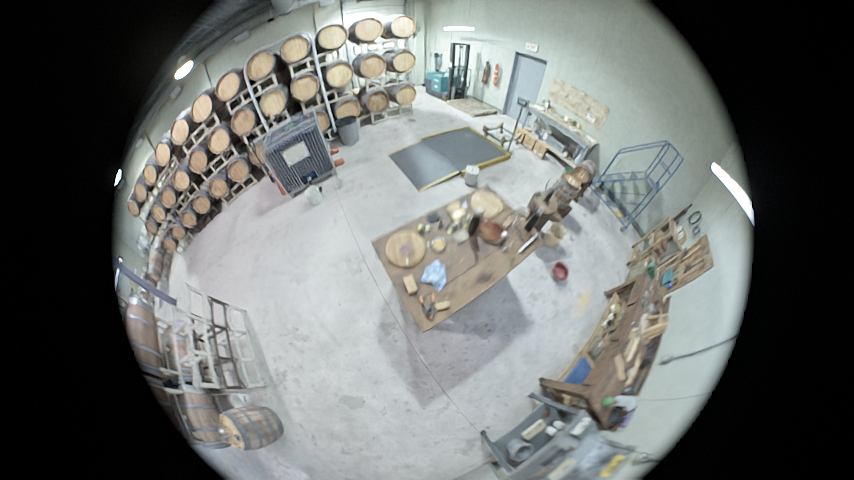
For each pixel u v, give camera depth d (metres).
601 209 2.712
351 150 3.337
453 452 0.976
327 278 1.977
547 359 1.506
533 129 3.704
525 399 1.284
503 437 0.877
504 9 1.891
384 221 2.415
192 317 0.590
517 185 2.856
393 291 1.941
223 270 1.849
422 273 1.230
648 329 0.722
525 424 0.928
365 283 1.974
